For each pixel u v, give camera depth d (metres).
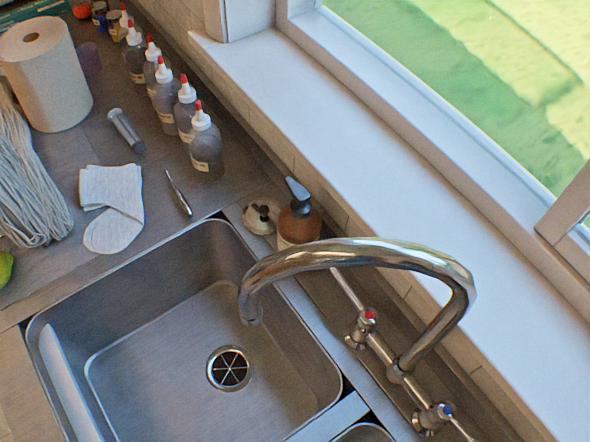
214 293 1.020
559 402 0.474
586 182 0.450
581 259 0.503
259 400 0.897
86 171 0.861
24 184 0.655
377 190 0.627
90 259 0.789
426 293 0.553
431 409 0.606
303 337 0.773
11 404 0.645
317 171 0.646
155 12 1.053
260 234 0.823
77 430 0.668
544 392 0.480
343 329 0.736
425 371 0.700
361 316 0.651
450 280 0.365
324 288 0.774
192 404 0.888
